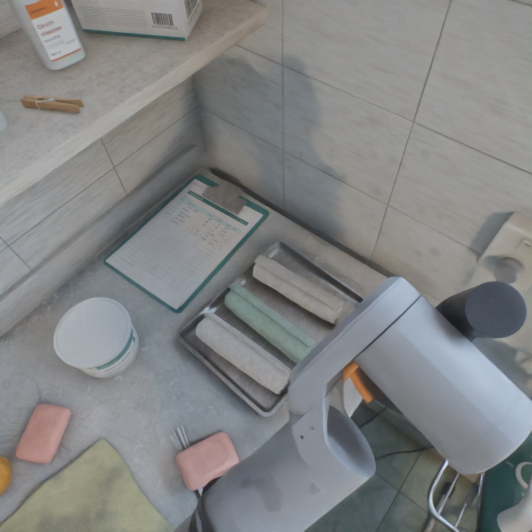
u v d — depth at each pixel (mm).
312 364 279
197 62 566
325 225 980
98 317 765
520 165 581
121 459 709
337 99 703
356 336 269
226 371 788
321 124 766
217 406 758
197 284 889
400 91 619
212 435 711
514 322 249
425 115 620
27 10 479
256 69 774
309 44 663
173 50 564
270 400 758
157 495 684
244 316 808
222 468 677
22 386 785
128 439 731
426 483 1486
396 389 266
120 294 886
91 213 888
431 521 1402
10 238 766
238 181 1093
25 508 673
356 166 783
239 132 942
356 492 1476
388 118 665
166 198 1027
